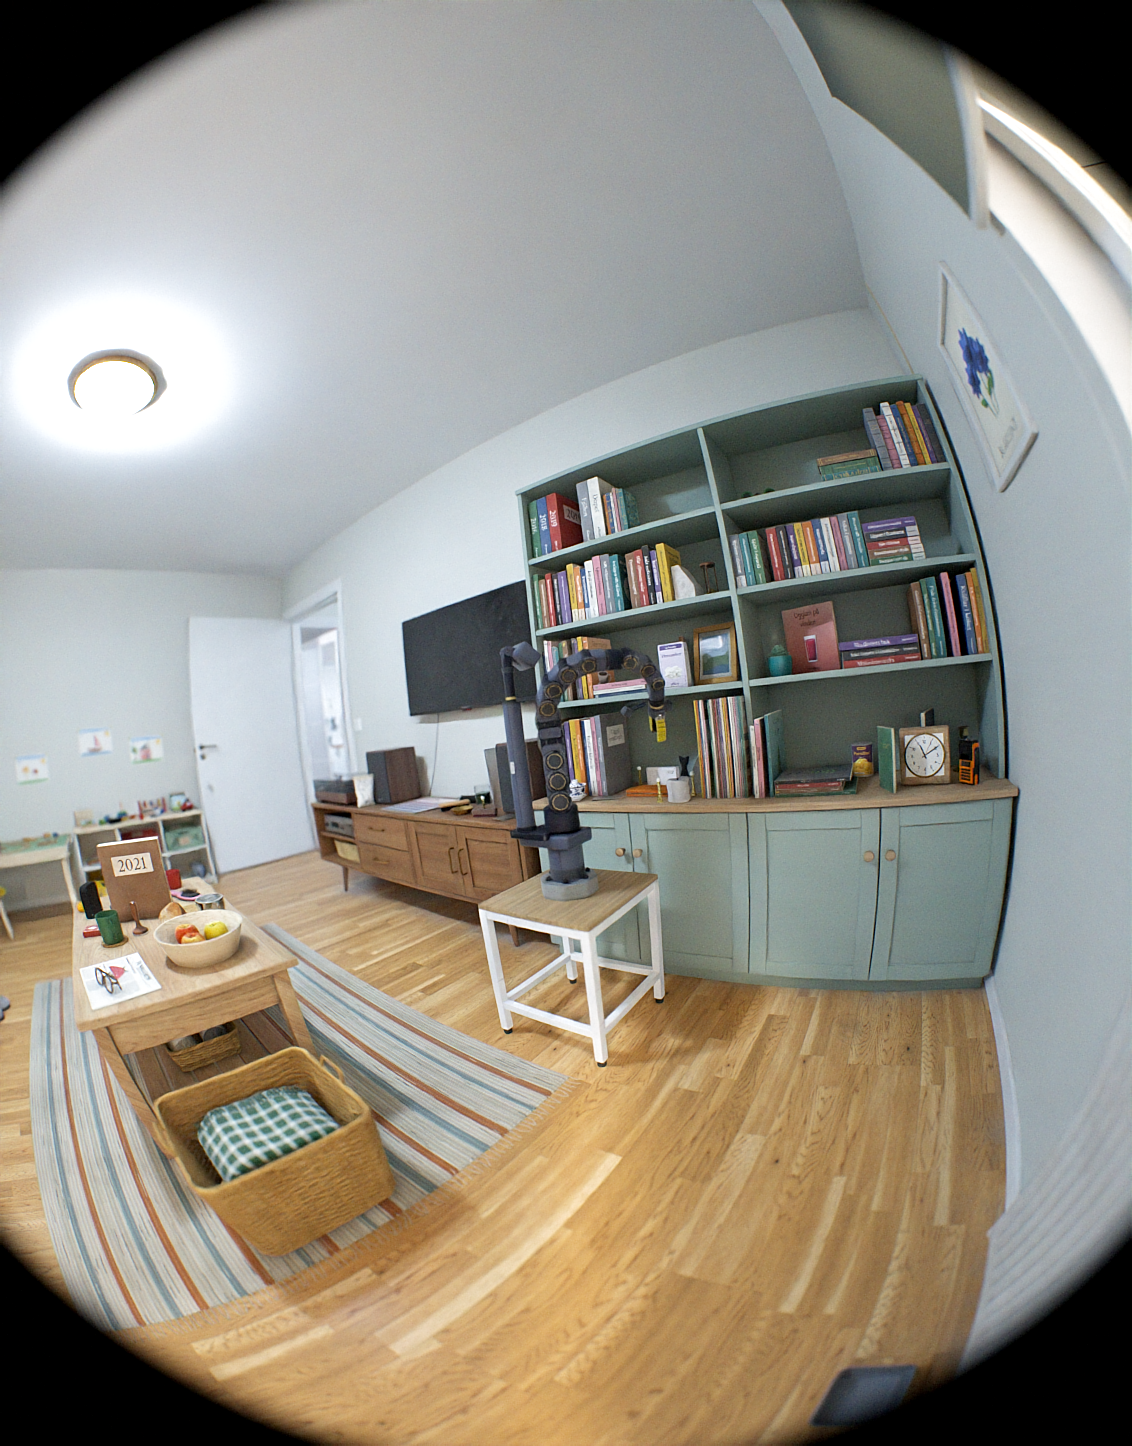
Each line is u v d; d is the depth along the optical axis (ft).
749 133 1.806
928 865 3.496
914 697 4.570
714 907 4.767
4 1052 1.732
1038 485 1.758
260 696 11.840
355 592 10.511
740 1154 2.328
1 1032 1.995
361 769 10.780
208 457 6.063
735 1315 0.956
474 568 8.269
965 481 3.291
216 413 5.060
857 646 4.178
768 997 4.331
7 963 3.485
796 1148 2.225
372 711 10.322
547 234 3.394
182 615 10.425
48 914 5.892
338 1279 1.218
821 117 1.302
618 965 4.919
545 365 5.901
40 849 5.583
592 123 1.895
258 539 9.953
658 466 5.782
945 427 3.320
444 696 8.520
